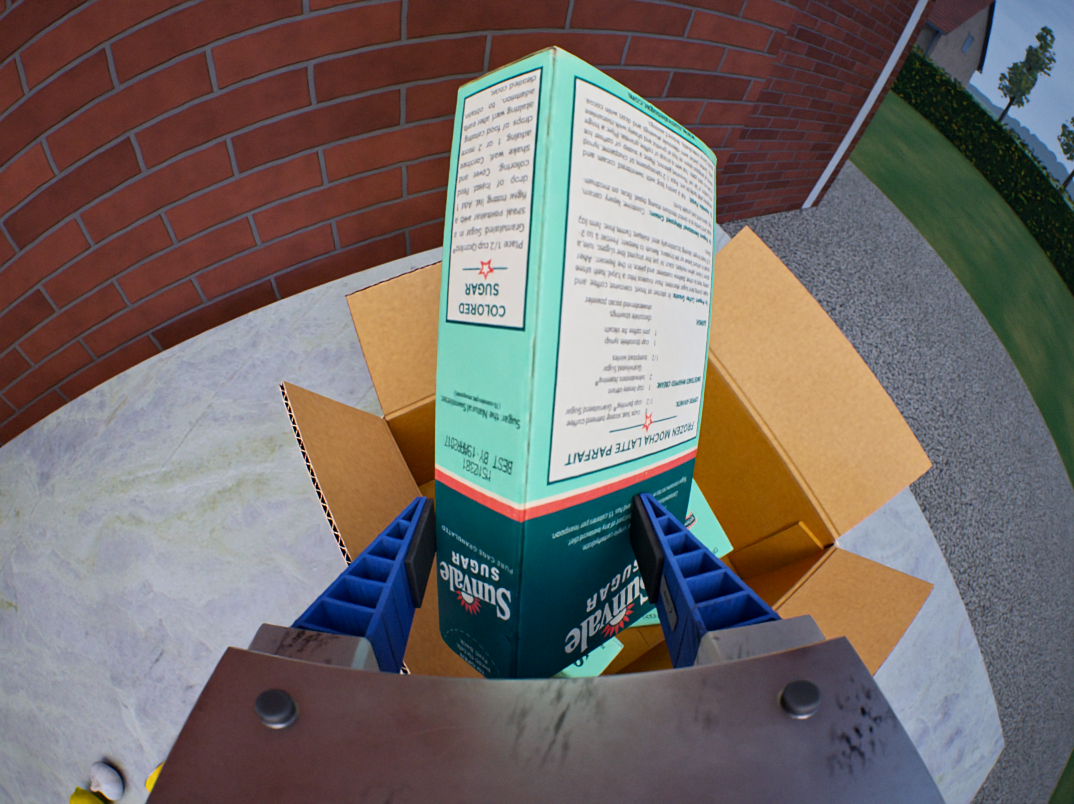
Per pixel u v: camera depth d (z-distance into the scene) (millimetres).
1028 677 1138
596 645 150
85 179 303
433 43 443
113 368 535
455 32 442
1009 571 1417
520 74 97
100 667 316
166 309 534
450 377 126
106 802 218
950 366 1963
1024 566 1443
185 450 471
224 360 535
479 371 117
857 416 343
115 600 363
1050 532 1584
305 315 585
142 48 239
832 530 355
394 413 351
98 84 231
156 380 502
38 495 380
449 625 142
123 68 240
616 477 135
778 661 59
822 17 1055
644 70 614
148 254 448
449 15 416
